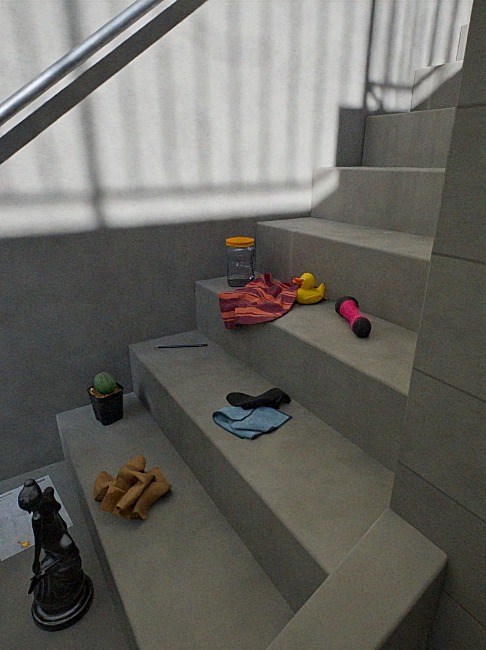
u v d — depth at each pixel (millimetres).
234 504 879
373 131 1597
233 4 1224
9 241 1113
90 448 1171
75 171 1144
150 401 1286
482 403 452
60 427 1267
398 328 1034
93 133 1137
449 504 517
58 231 1169
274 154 1457
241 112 1344
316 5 1363
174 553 858
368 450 867
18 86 1018
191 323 1498
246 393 1096
